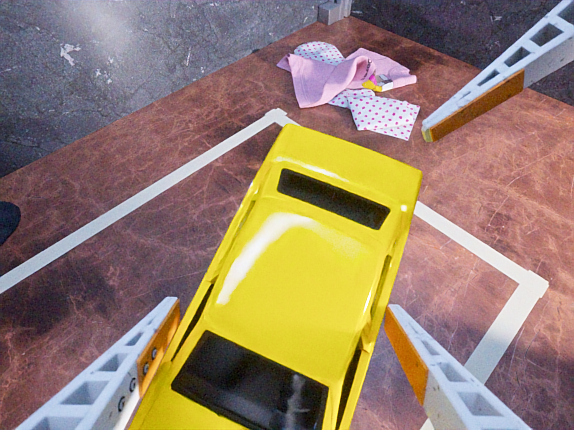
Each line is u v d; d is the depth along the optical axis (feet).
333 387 0.347
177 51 2.075
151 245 1.524
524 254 1.469
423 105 2.097
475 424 0.252
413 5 2.414
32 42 1.550
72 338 1.284
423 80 2.257
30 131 1.756
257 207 0.409
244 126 2.004
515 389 1.159
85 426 0.236
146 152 1.884
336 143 0.499
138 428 0.376
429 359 0.326
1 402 1.159
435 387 0.301
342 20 2.781
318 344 0.351
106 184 1.747
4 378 1.204
